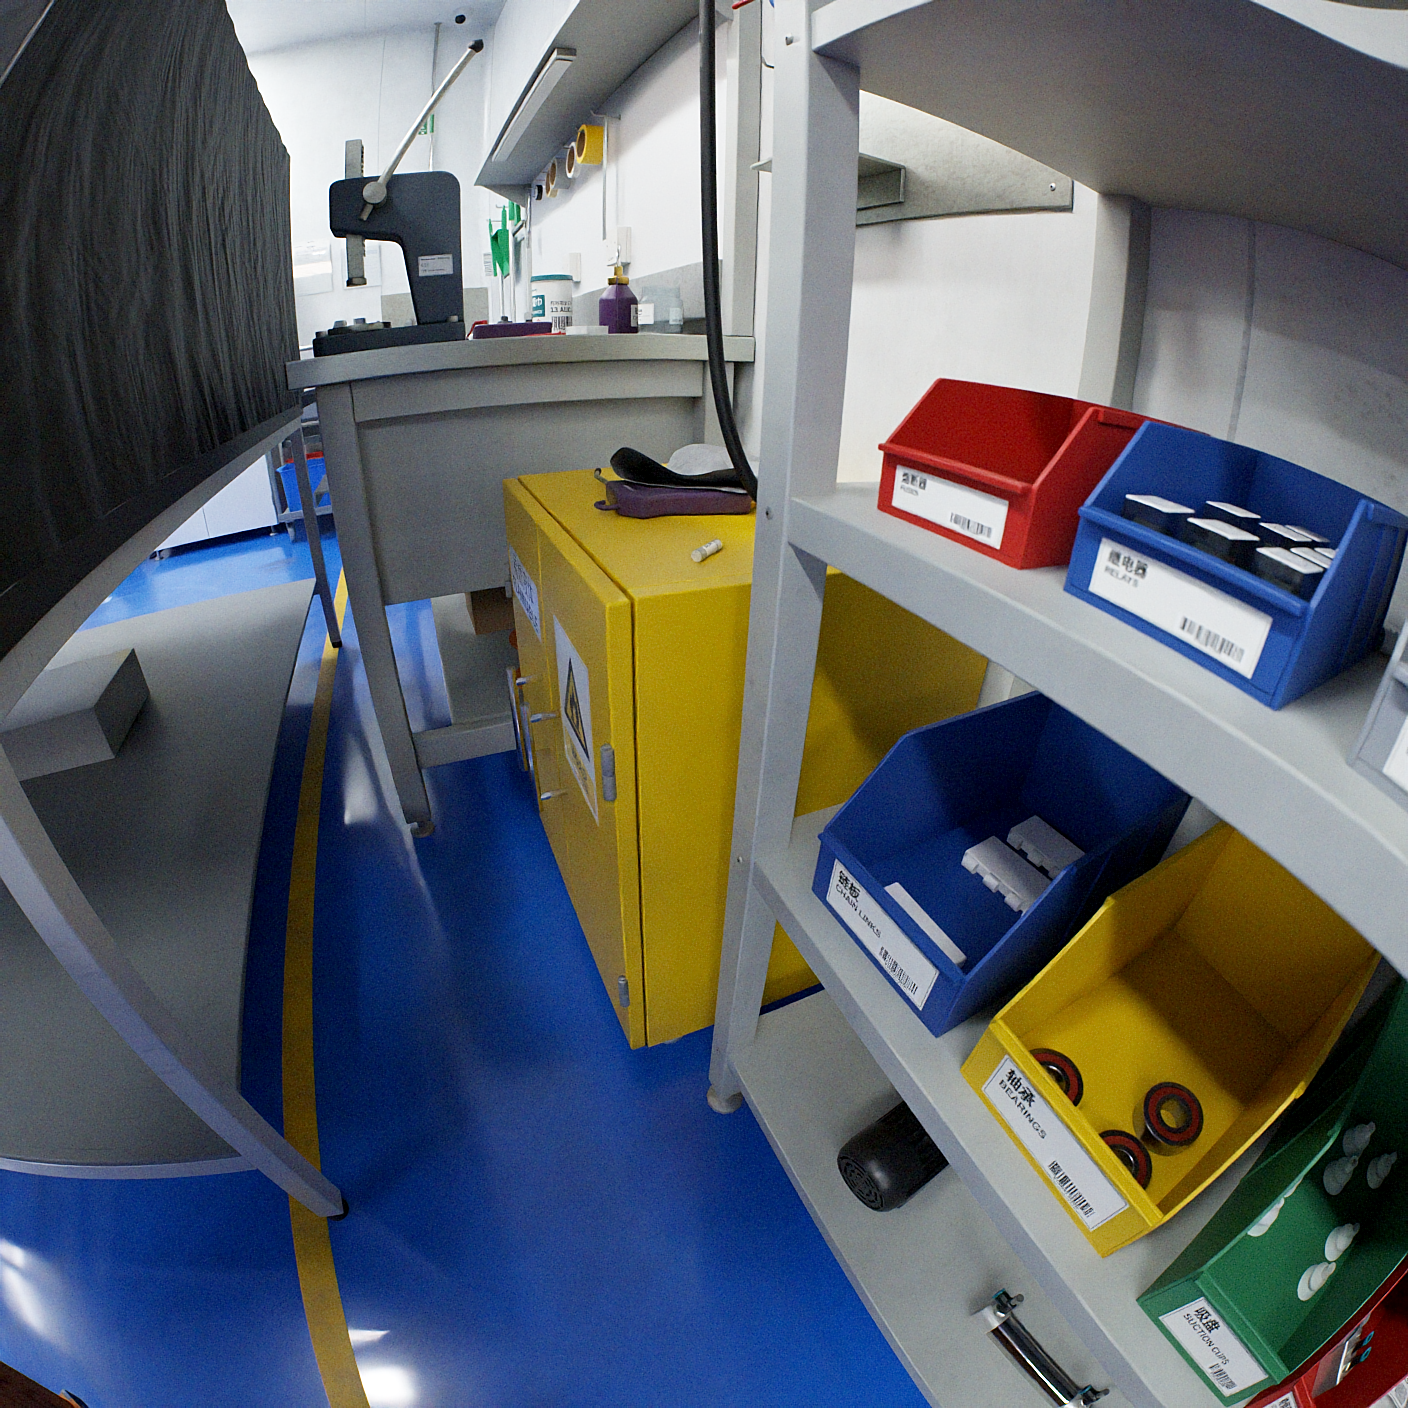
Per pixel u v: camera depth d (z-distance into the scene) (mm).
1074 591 235
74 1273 350
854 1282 452
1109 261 371
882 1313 413
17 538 264
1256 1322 137
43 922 278
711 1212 632
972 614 248
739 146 763
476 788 1311
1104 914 294
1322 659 166
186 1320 387
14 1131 358
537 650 786
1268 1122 180
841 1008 409
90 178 256
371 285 2952
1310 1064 190
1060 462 239
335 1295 489
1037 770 530
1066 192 399
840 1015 705
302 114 2234
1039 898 320
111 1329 303
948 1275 437
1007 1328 361
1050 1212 255
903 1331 395
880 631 566
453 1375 435
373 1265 535
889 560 289
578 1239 597
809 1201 520
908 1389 424
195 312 603
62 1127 397
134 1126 435
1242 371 328
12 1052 443
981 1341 372
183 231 522
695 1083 783
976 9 146
